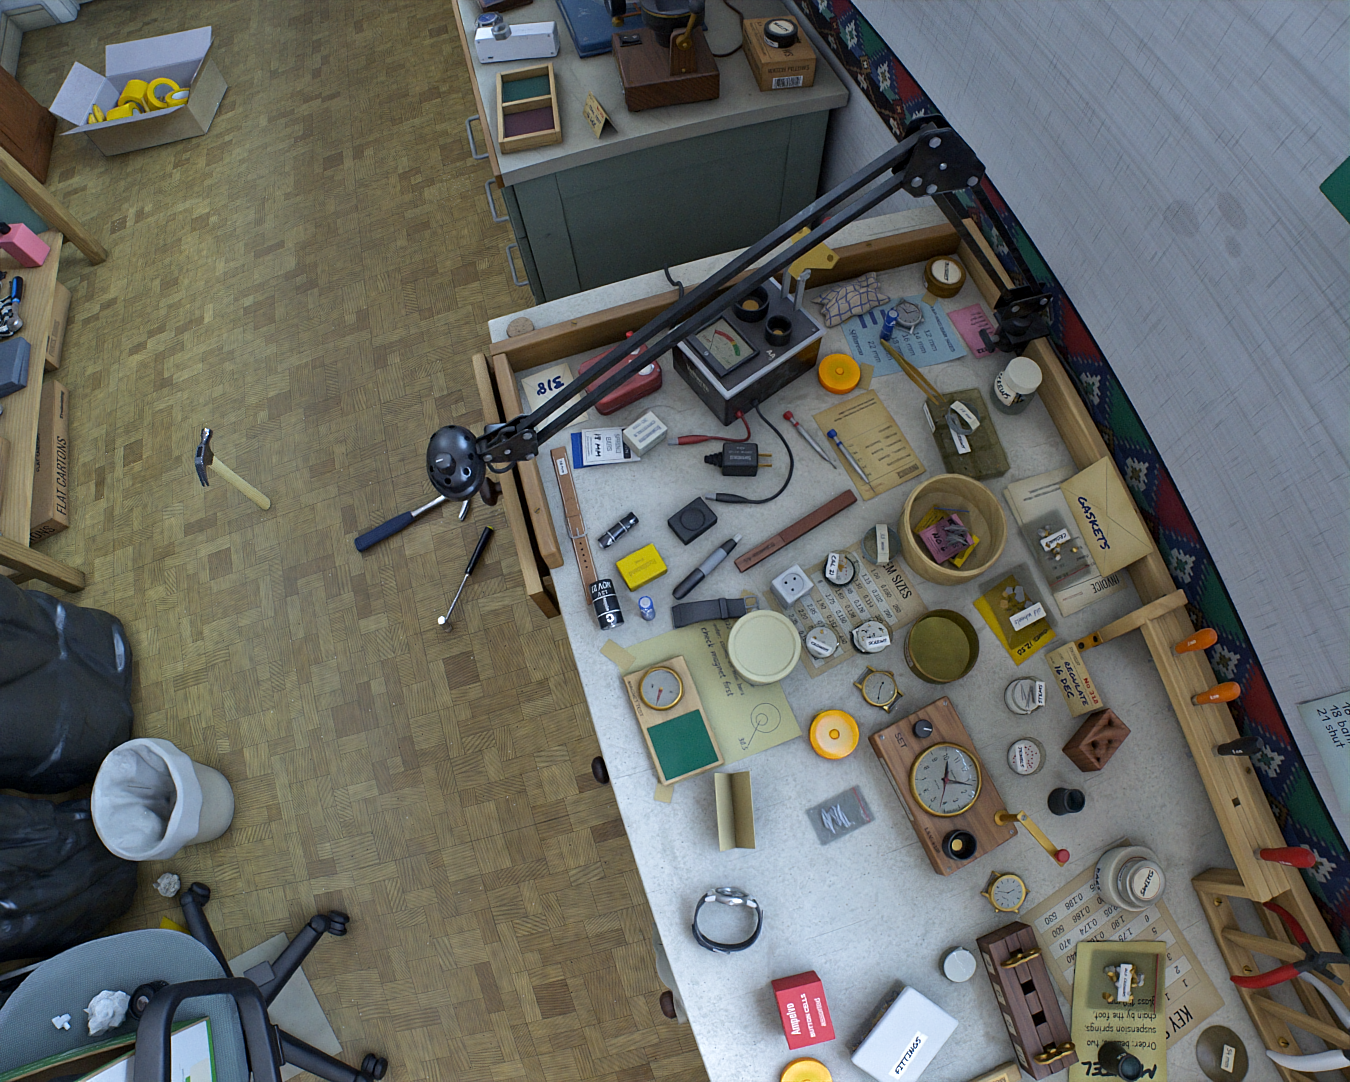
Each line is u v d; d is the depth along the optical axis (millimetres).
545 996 1447
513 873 1548
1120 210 680
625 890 1531
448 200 2244
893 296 958
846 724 755
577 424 902
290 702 1693
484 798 1609
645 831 735
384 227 2217
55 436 1927
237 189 2341
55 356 2088
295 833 1578
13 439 1785
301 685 1708
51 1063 931
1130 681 768
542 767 1632
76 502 1912
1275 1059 577
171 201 2351
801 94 1156
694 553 840
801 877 714
